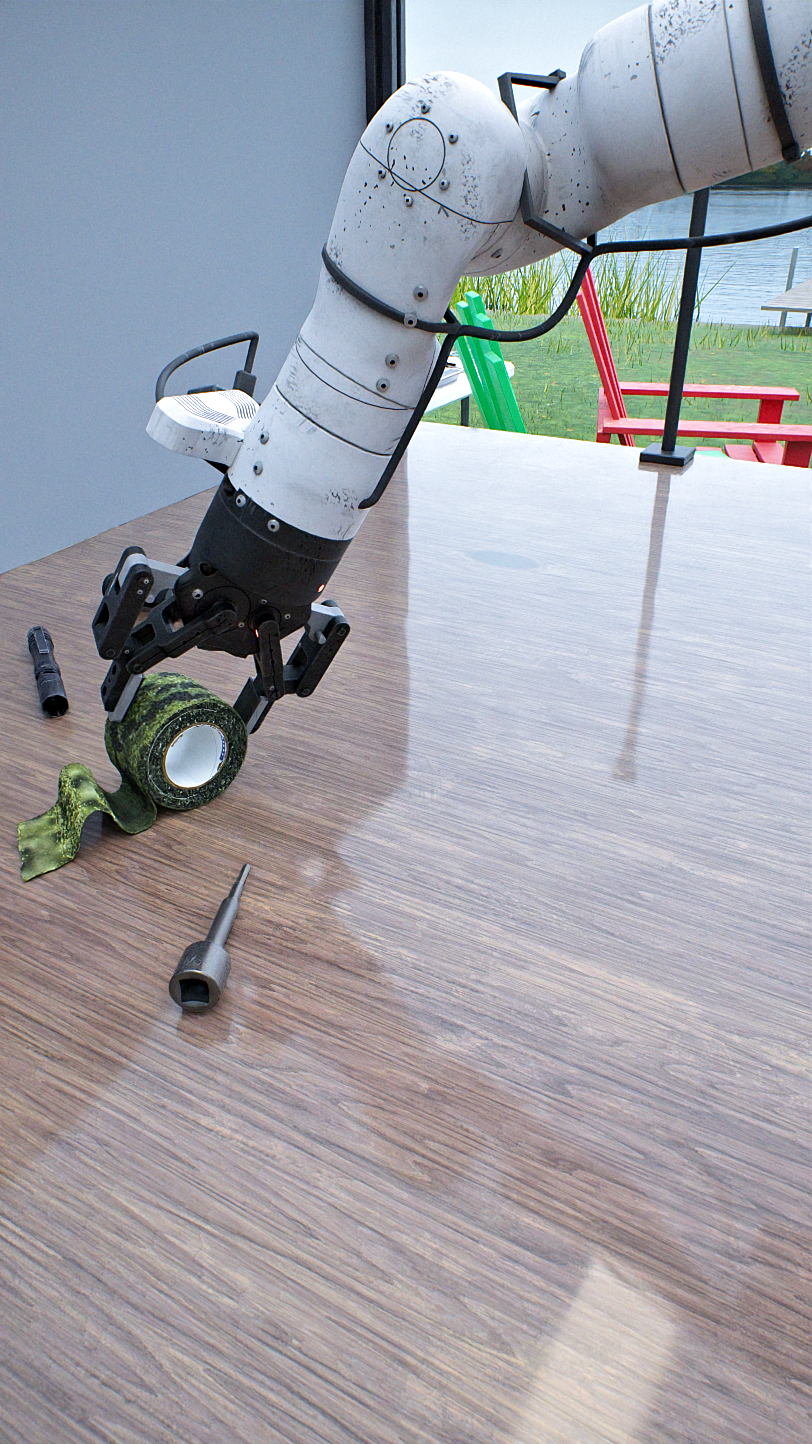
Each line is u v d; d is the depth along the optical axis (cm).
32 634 74.1
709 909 48.6
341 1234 33.8
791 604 82.7
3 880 51.0
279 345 119.2
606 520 102.8
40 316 87.0
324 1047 41.1
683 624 79.1
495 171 37.1
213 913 48.6
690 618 80.2
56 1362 30.1
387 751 62.1
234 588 50.5
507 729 64.5
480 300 180.2
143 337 98.8
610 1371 29.8
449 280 39.6
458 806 56.7
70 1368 30.0
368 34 118.4
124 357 97.1
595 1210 34.5
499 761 61.0
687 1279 32.3
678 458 121.0
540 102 41.3
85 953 46.2
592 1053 40.7
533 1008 43.0
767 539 97.2
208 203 102.2
